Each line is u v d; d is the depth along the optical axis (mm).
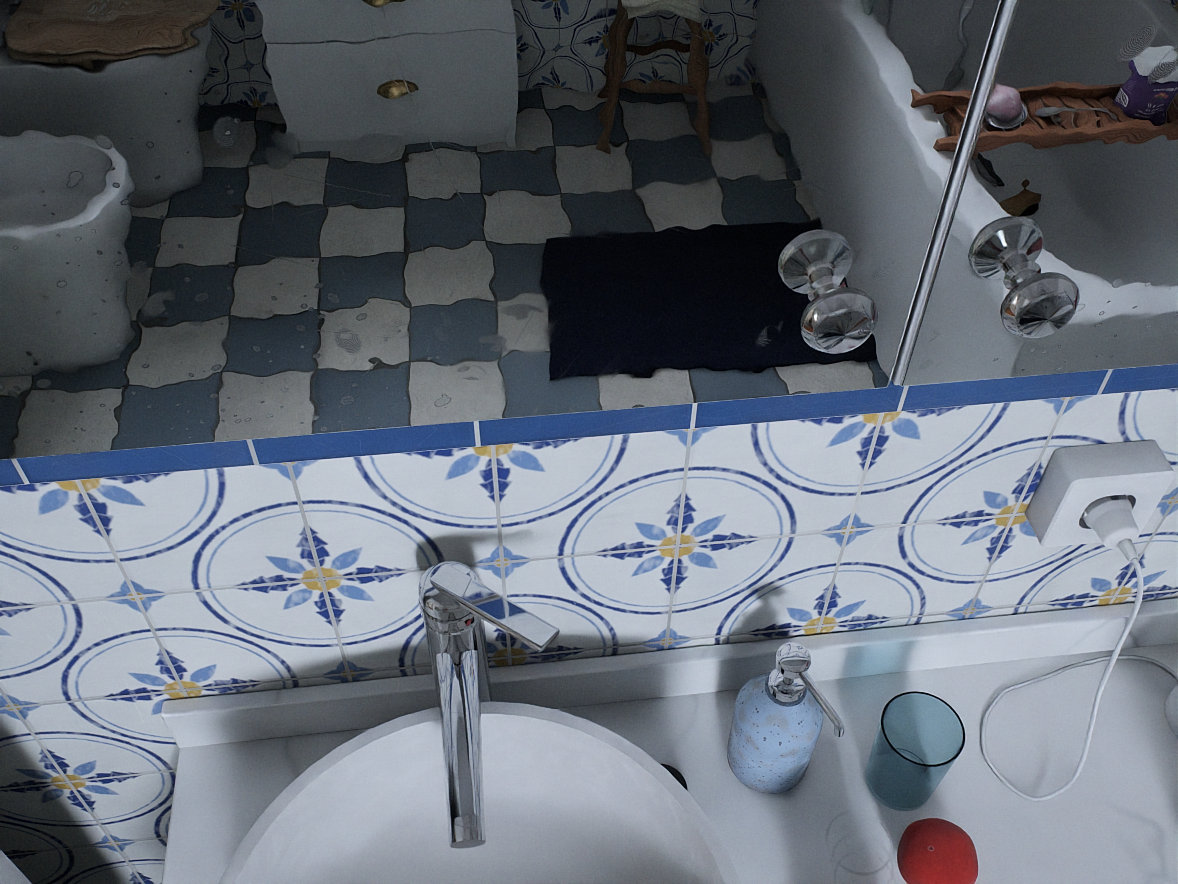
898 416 812
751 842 948
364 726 1009
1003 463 868
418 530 840
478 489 814
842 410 793
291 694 970
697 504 859
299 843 853
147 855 1185
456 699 816
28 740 989
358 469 783
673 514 864
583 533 868
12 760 1011
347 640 936
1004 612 1033
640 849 894
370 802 895
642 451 805
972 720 1027
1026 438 849
